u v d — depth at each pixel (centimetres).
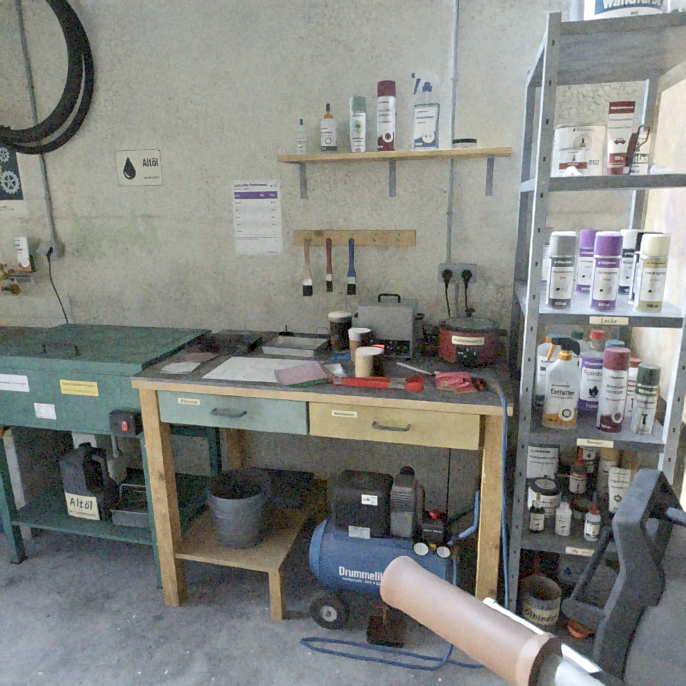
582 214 188.8
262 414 164.7
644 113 173.9
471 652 33.9
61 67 220.9
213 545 193.5
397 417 154.3
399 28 187.4
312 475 234.2
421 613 36.9
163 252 231.0
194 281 231.1
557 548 156.0
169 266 232.0
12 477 227.7
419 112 182.0
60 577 210.7
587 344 199.3
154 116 216.7
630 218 184.3
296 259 217.9
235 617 188.9
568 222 190.1
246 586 204.1
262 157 210.5
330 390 155.8
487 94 186.1
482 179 193.4
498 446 150.2
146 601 197.2
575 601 99.3
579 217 189.2
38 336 218.0
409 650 174.0
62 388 190.3
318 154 188.0
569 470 197.4
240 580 207.4
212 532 201.1
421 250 204.8
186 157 217.8
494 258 199.2
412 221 202.7
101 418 189.6
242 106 207.2
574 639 164.7
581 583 105.0
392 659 170.7
